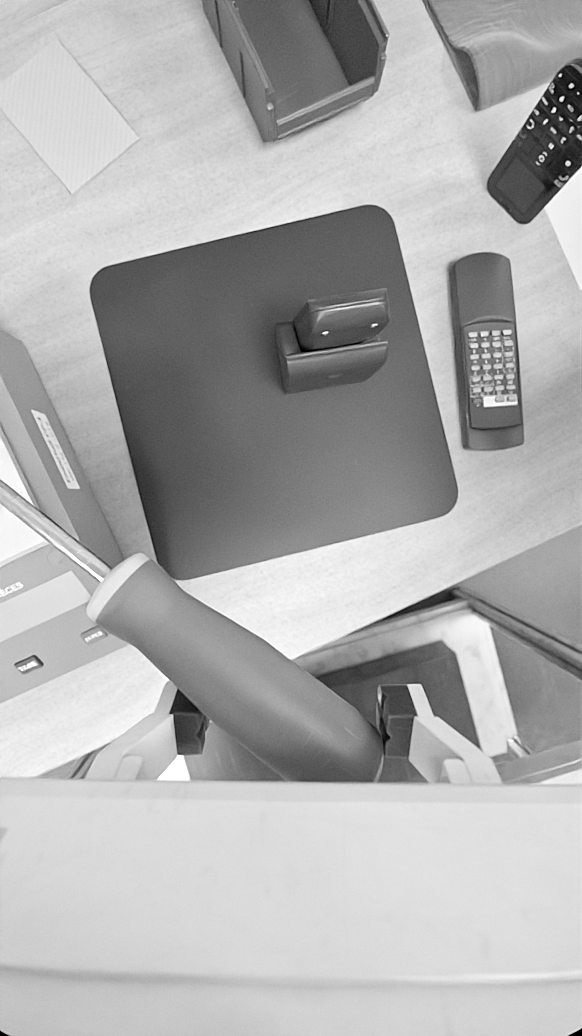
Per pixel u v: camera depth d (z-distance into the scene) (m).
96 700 0.420
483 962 0.076
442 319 0.418
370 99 0.411
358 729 0.141
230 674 0.133
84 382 0.412
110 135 0.404
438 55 0.411
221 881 0.088
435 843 0.095
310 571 0.421
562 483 0.424
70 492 0.362
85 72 0.405
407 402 0.417
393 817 0.100
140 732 0.134
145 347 0.411
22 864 0.091
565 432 0.423
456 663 1.088
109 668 0.420
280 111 0.406
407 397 0.417
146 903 0.084
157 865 0.091
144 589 0.137
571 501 0.425
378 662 1.158
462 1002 0.073
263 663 0.140
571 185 0.416
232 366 0.413
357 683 1.084
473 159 0.414
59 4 0.420
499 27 0.404
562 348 0.421
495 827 0.098
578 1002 0.071
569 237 0.417
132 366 0.411
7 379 0.343
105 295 0.409
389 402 0.417
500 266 0.400
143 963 0.076
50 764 0.421
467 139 0.414
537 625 0.926
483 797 0.105
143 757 0.133
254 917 0.082
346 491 0.418
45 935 0.079
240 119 0.409
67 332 0.411
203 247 0.409
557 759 0.546
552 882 0.088
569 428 0.423
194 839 0.096
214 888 0.087
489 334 0.401
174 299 0.410
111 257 0.410
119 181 0.408
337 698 0.146
